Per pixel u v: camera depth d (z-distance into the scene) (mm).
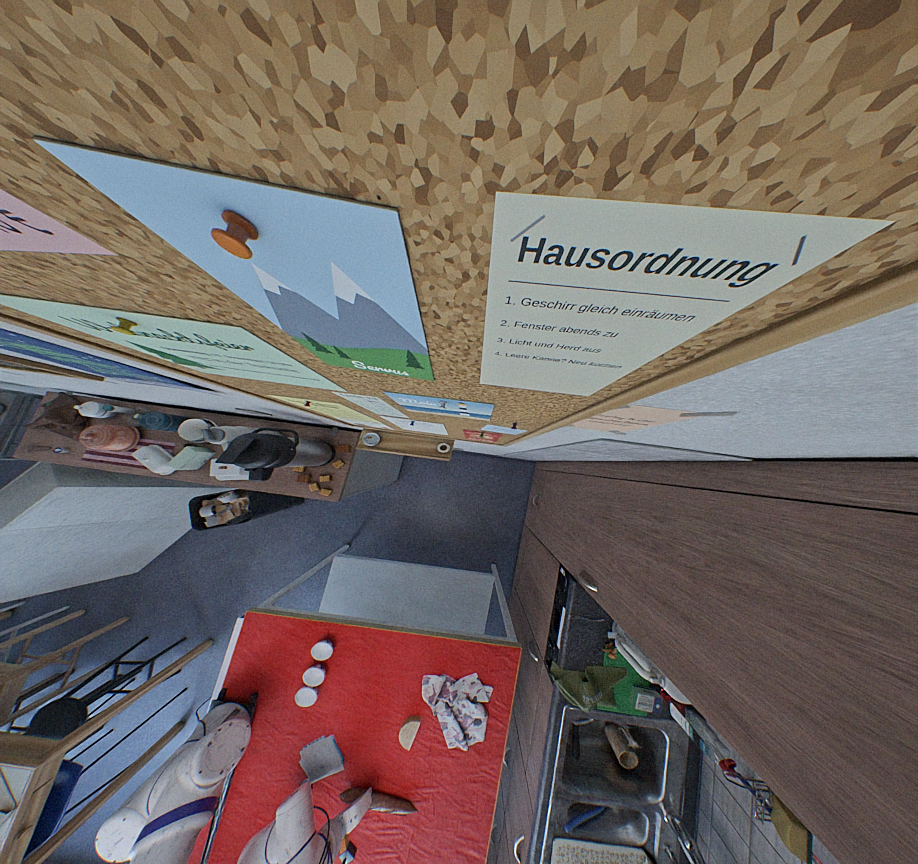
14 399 1074
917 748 244
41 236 98
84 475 1178
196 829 613
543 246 73
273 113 51
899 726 255
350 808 809
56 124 58
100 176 68
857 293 72
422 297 104
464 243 76
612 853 782
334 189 65
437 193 62
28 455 1024
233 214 74
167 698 1658
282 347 185
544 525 1353
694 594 487
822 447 299
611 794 815
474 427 476
